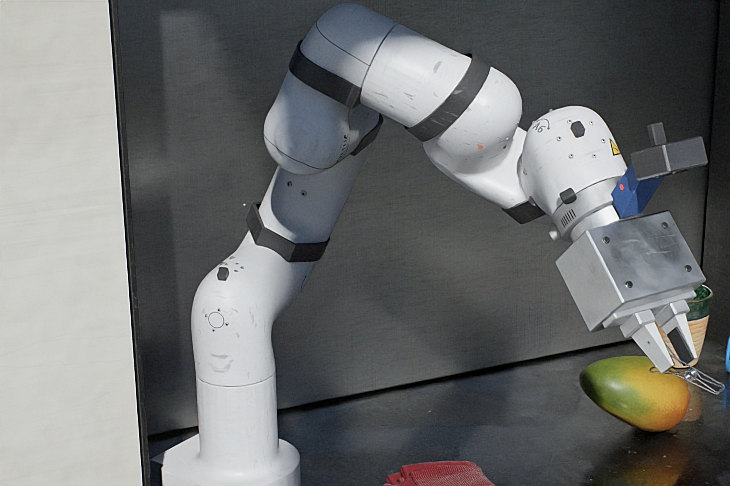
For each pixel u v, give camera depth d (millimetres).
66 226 1142
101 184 1145
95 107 1125
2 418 1164
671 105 1775
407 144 1620
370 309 1660
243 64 1502
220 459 1316
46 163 1120
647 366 1544
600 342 1832
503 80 1149
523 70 1662
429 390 1705
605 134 1142
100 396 1198
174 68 1469
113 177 1148
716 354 1809
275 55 1516
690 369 1099
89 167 1137
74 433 1197
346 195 1356
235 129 1519
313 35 1170
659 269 1100
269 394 1314
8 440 1172
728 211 1792
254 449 1315
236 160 1530
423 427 1600
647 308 1100
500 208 1703
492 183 1205
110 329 1185
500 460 1513
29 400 1170
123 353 1196
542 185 1147
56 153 1121
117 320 1185
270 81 1521
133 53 1445
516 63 1655
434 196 1656
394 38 1158
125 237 1174
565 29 1672
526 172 1173
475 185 1208
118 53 1117
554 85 1687
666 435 1570
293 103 1190
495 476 1476
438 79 1145
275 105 1202
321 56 1164
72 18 1097
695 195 1834
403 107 1159
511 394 1690
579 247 1106
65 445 1196
